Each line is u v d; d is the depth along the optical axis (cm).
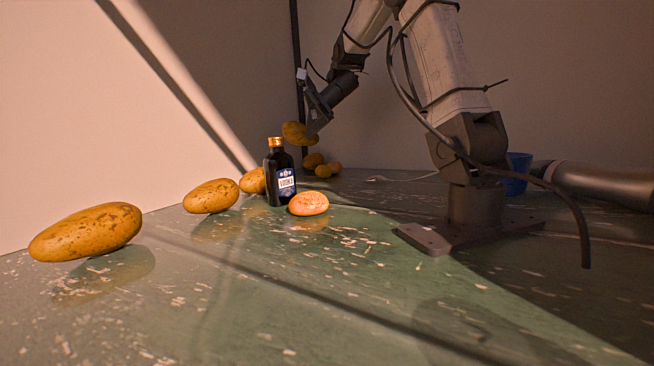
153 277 24.2
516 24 53.5
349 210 40.7
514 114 57.9
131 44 41.5
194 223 38.8
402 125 71.9
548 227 30.2
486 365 13.6
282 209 43.3
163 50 46.0
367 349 15.0
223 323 17.8
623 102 48.6
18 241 32.2
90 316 19.3
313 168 81.0
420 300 18.9
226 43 58.3
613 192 34.5
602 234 27.7
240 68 62.7
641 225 29.4
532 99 55.5
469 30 58.0
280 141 42.7
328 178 68.6
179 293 21.5
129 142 42.4
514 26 53.8
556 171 41.6
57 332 17.8
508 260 23.6
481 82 59.5
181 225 38.2
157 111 46.0
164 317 18.7
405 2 32.1
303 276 22.9
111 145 40.2
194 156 53.4
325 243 29.4
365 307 18.5
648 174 31.7
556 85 52.8
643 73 46.3
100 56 38.0
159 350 15.8
